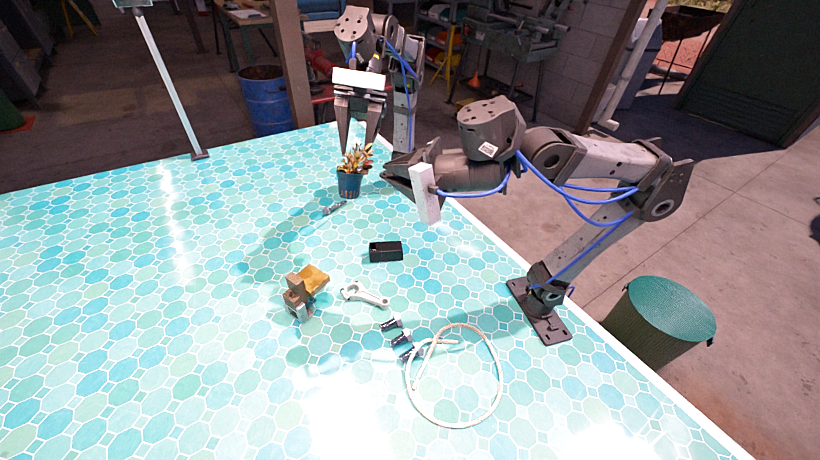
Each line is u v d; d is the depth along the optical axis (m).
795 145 3.210
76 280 0.820
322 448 0.583
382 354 0.715
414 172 0.449
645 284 1.406
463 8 3.904
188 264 0.872
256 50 4.671
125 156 2.547
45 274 0.829
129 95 3.371
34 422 0.593
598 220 0.649
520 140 0.439
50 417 0.600
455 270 0.898
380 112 0.602
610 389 0.681
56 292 0.792
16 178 2.286
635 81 3.455
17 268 0.838
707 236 2.163
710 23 3.798
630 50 3.223
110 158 2.518
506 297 0.840
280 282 0.843
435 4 3.981
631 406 0.659
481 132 0.421
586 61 2.963
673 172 0.504
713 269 1.947
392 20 0.654
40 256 0.870
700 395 1.404
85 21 4.667
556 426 0.626
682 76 4.471
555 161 0.486
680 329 1.252
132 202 1.045
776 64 3.003
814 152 3.118
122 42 4.666
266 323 0.757
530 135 0.488
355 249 0.939
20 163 2.418
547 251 1.995
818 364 1.533
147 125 2.925
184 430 0.594
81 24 5.163
